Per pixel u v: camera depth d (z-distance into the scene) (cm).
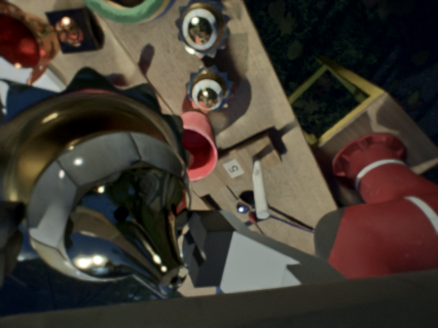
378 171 59.6
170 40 37.7
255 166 43.4
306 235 62.4
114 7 31.6
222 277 6.8
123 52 39.1
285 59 108.8
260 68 39.4
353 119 64.4
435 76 109.4
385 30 100.3
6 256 5.5
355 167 66.1
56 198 5.3
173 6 35.1
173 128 9.9
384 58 106.4
